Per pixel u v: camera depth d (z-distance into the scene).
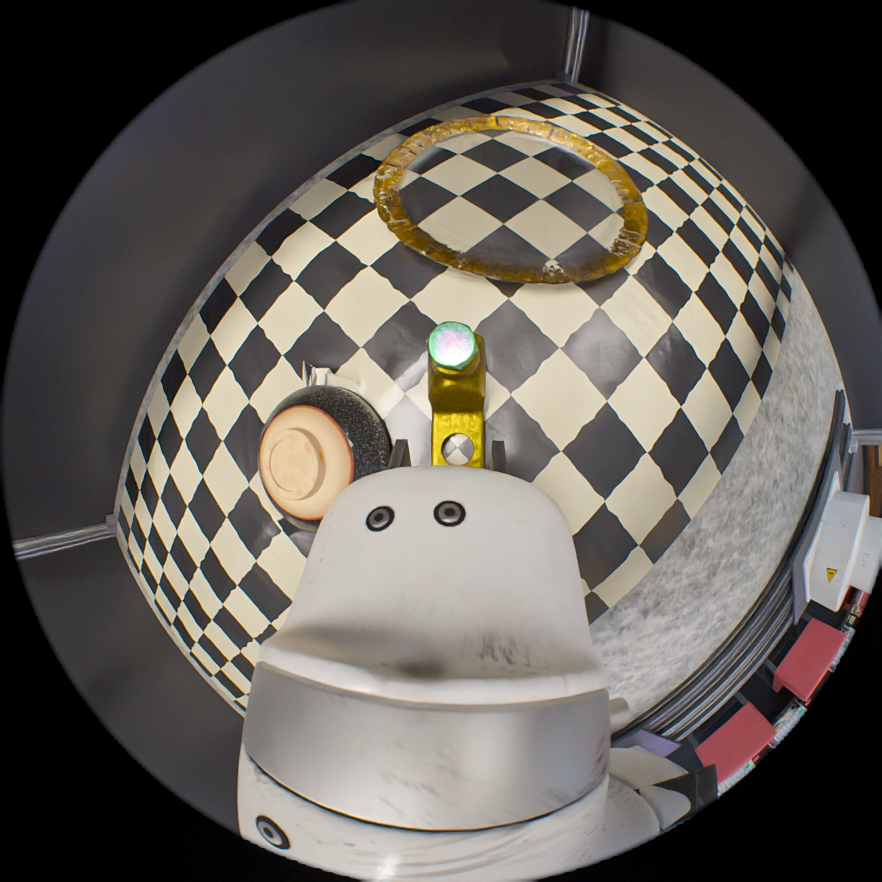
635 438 0.161
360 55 0.066
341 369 0.177
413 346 0.170
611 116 0.153
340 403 0.155
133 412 0.196
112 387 0.149
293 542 0.181
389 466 0.094
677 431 0.158
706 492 0.155
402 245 0.174
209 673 0.200
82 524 0.147
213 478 0.188
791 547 0.134
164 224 0.102
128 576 0.203
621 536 0.161
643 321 0.160
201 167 0.088
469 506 0.062
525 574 0.052
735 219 0.142
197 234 0.141
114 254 0.073
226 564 0.186
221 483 0.187
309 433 0.143
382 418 0.175
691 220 0.151
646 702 0.156
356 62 0.074
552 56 0.103
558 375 0.166
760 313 0.144
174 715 0.105
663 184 0.151
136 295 0.124
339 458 0.145
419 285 0.173
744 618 0.143
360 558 0.054
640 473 0.161
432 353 0.120
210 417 0.188
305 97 0.090
